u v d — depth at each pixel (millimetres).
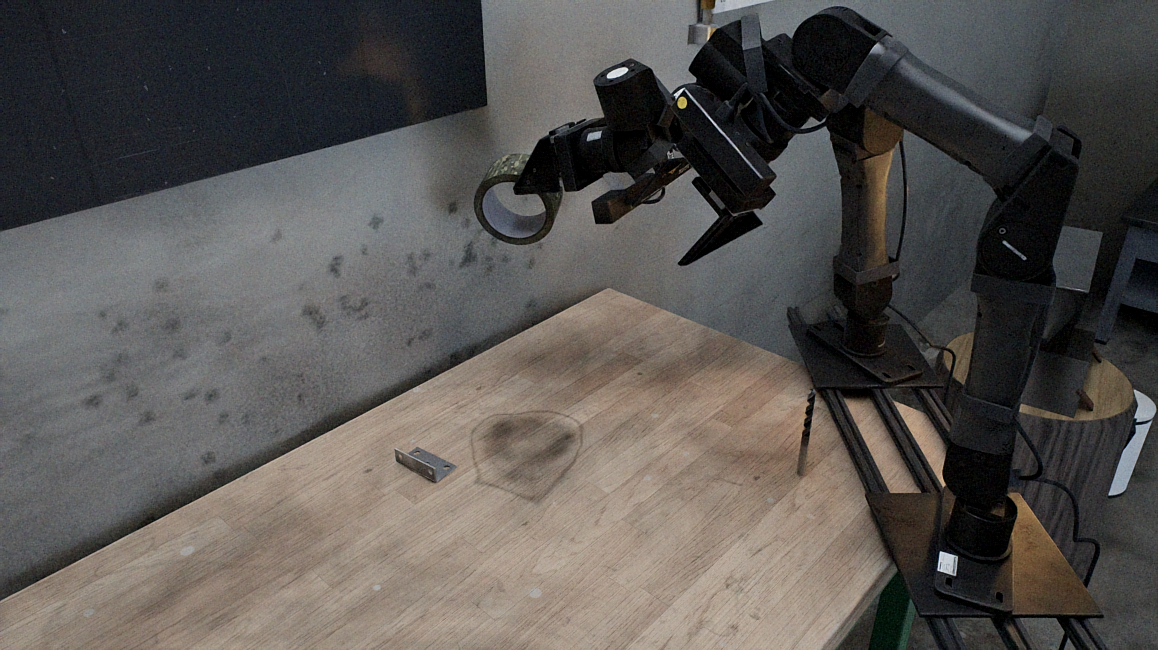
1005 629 859
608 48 1435
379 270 1221
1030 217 734
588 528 1015
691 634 876
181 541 1003
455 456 1140
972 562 914
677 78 1607
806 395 1263
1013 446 851
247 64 967
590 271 1597
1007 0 2833
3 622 900
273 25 975
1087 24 3391
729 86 831
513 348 1390
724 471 1108
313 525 1024
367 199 1165
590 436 1177
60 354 930
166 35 893
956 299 3417
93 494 1010
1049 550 943
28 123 826
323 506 1054
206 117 951
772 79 819
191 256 1005
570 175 1045
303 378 1182
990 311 800
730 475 1100
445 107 1198
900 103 763
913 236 2898
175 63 909
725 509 1043
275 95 1004
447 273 1323
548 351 1381
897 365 1267
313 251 1128
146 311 986
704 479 1094
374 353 1264
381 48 1090
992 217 760
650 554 977
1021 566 922
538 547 988
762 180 789
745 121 847
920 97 753
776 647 861
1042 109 3591
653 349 1384
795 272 2282
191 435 1081
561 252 1515
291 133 1034
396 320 1275
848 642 1931
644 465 1120
